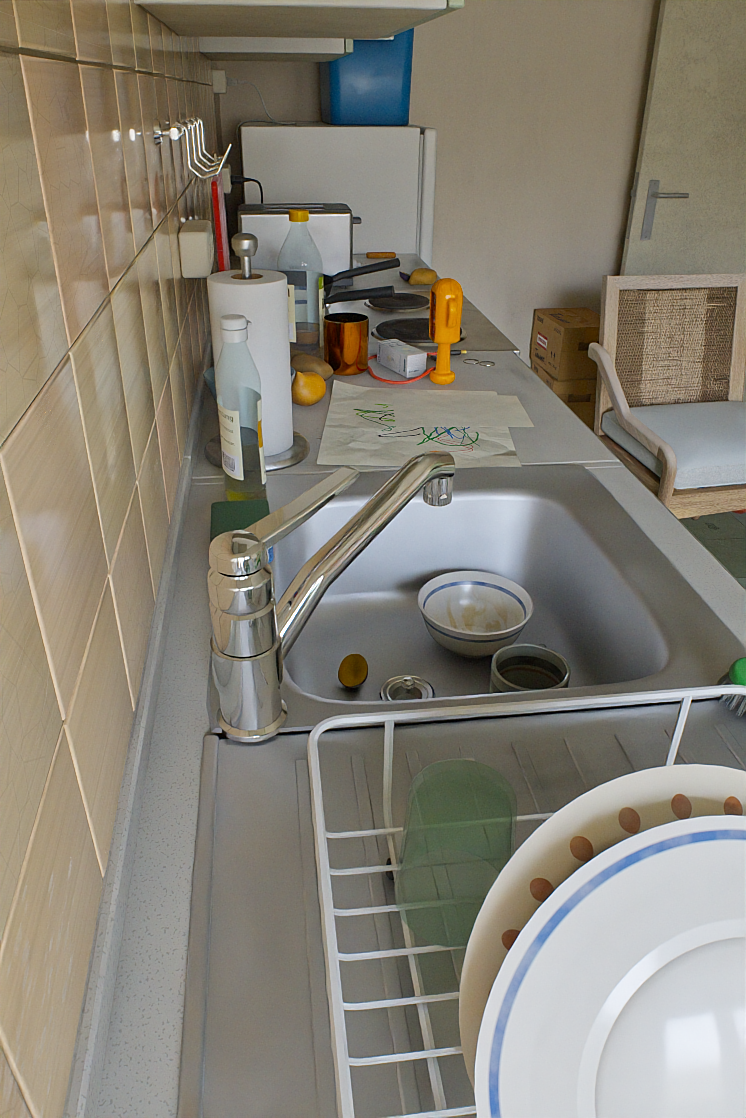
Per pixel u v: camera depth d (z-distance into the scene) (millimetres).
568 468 1083
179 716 650
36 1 423
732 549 2741
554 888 330
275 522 582
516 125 2863
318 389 1269
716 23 2635
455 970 465
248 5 806
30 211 399
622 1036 295
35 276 403
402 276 2124
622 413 2295
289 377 1063
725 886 310
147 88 854
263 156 2327
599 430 2500
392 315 1814
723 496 2174
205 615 775
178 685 684
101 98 595
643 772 343
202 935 477
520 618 988
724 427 2253
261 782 594
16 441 362
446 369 1378
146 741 601
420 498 1017
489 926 332
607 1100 294
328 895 389
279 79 2700
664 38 2635
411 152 2370
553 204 3018
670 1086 297
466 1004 332
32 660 369
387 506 651
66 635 428
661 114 2756
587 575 939
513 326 3240
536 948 308
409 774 602
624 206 3053
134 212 730
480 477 1058
